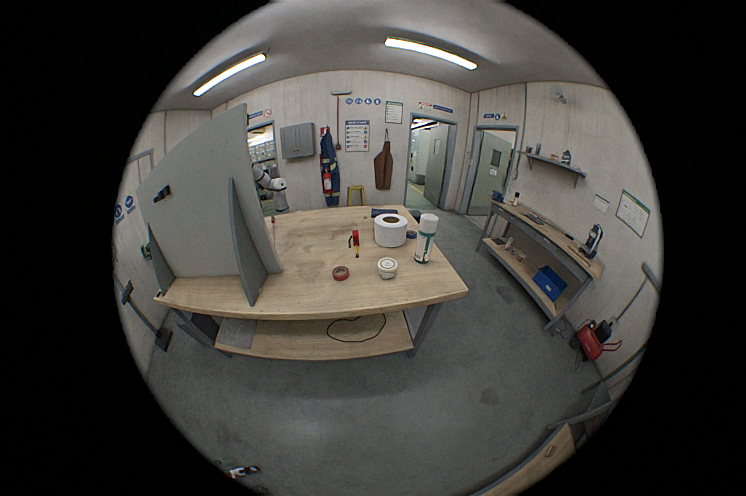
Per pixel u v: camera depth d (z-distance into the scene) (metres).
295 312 0.415
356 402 0.754
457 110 2.306
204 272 0.439
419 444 0.499
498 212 1.760
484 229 2.075
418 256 0.615
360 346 0.906
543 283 1.248
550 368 0.719
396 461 0.395
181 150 0.147
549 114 0.844
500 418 0.537
